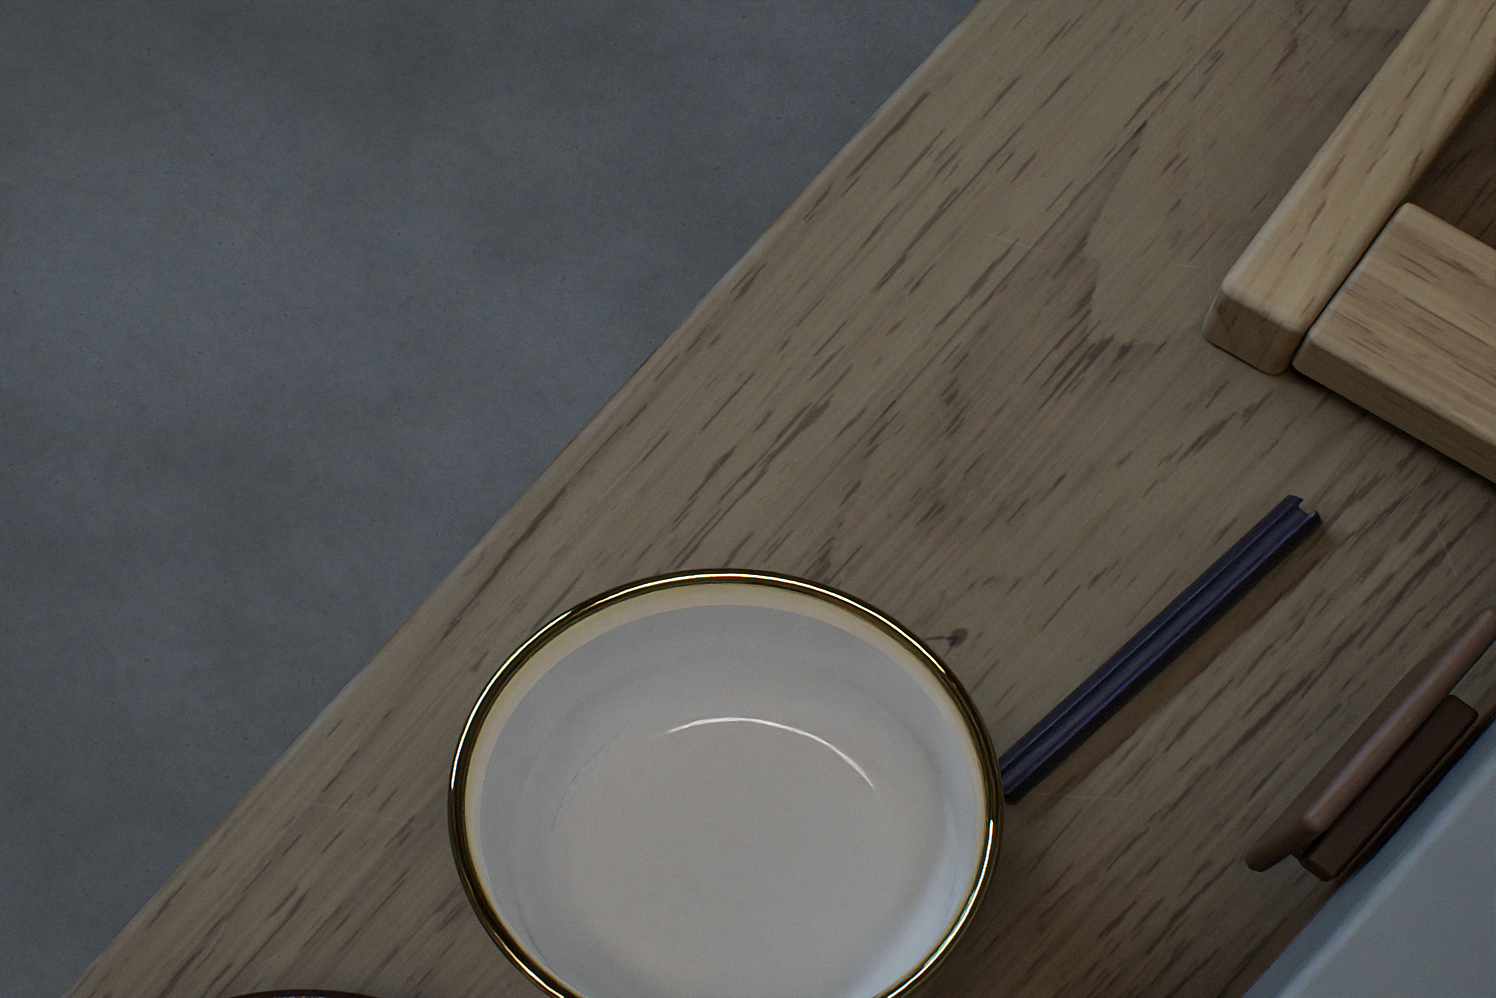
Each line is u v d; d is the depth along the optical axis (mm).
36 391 1479
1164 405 578
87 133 1514
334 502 1462
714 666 547
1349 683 563
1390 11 599
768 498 574
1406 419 555
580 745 551
